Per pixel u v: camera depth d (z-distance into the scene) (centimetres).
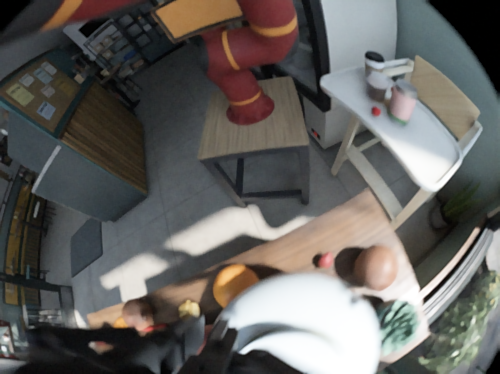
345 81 39.2
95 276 159.4
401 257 24.0
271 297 16.2
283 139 60.5
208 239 123.9
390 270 19.2
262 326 14.7
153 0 179.4
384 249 20.9
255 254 34.8
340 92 38.7
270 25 21.9
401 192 84.6
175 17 29.9
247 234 115.3
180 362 7.6
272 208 114.4
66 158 87.7
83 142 96.8
